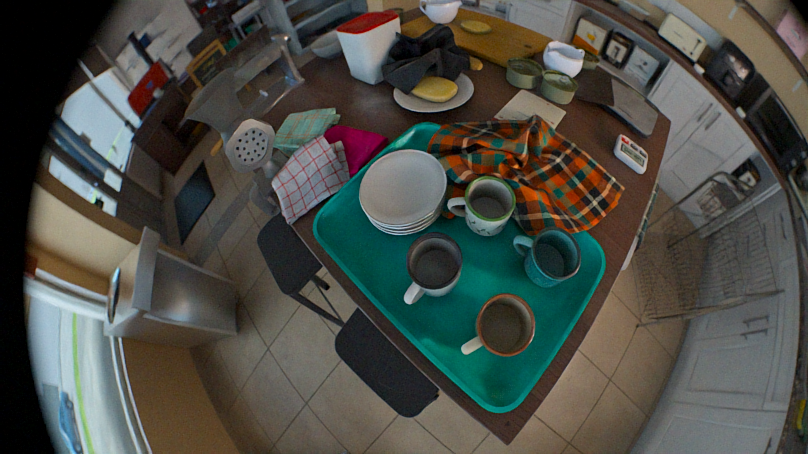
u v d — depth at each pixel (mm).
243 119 210
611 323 1185
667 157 1184
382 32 324
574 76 442
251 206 1406
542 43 464
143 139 960
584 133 383
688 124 894
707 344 867
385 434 1053
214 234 1359
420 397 511
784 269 458
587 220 328
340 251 312
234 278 1263
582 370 1125
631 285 1239
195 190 1500
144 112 879
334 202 323
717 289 972
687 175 1138
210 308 889
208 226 1382
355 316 557
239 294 1234
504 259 314
